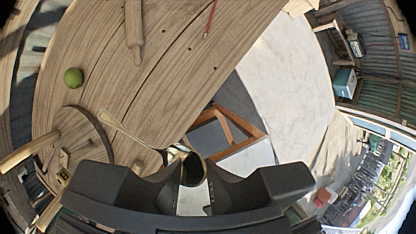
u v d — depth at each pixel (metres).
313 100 1.376
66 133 0.257
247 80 1.206
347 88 1.090
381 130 0.763
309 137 1.512
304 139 1.502
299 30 1.126
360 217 1.460
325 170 1.847
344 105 1.285
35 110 0.230
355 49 0.765
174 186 0.088
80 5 0.186
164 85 0.302
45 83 0.224
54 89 0.241
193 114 0.328
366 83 0.985
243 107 1.267
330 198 1.770
